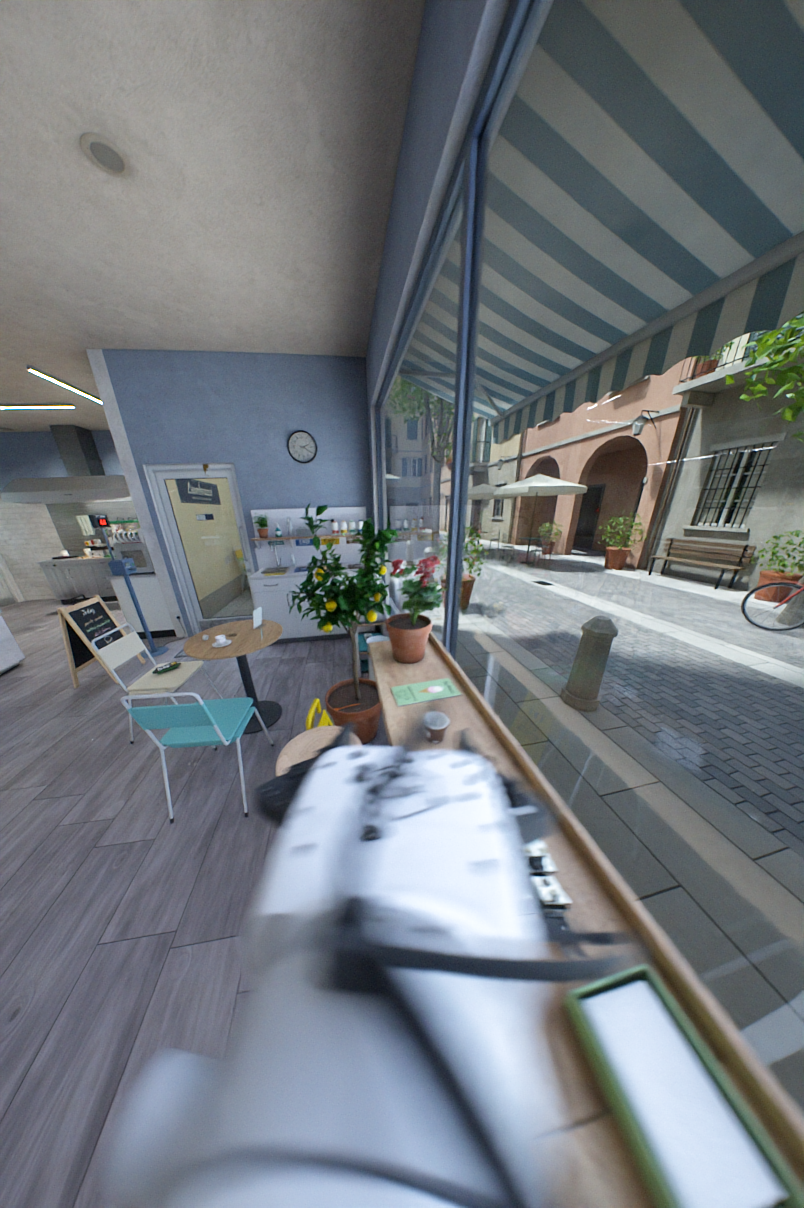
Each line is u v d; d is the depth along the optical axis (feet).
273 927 0.266
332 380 10.074
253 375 9.621
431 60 2.732
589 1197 0.699
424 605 3.295
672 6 2.168
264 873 4.153
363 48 3.033
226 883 4.027
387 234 5.276
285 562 12.084
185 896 3.871
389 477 15.408
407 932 0.236
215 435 10.078
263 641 6.260
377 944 0.180
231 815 5.000
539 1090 0.863
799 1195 0.624
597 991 1.032
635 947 1.169
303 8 2.739
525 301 5.371
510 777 0.565
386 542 5.495
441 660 3.636
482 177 2.580
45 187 4.223
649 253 3.975
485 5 1.828
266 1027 0.174
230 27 2.838
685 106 2.639
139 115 3.497
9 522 17.376
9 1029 2.721
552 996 1.054
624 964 0.215
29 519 17.522
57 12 2.643
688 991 1.005
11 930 3.462
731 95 2.482
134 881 4.027
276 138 3.838
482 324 6.277
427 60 2.823
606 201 3.570
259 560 11.964
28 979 3.065
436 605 3.388
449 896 0.277
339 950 0.180
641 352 5.381
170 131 3.686
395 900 0.239
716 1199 0.641
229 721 5.153
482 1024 0.178
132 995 2.989
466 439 3.465
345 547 12.287
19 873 4.073
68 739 6.741
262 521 10.813
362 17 2.812
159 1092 0.180
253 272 6.167
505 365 7.386
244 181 4.366
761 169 2.858
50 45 2.851
